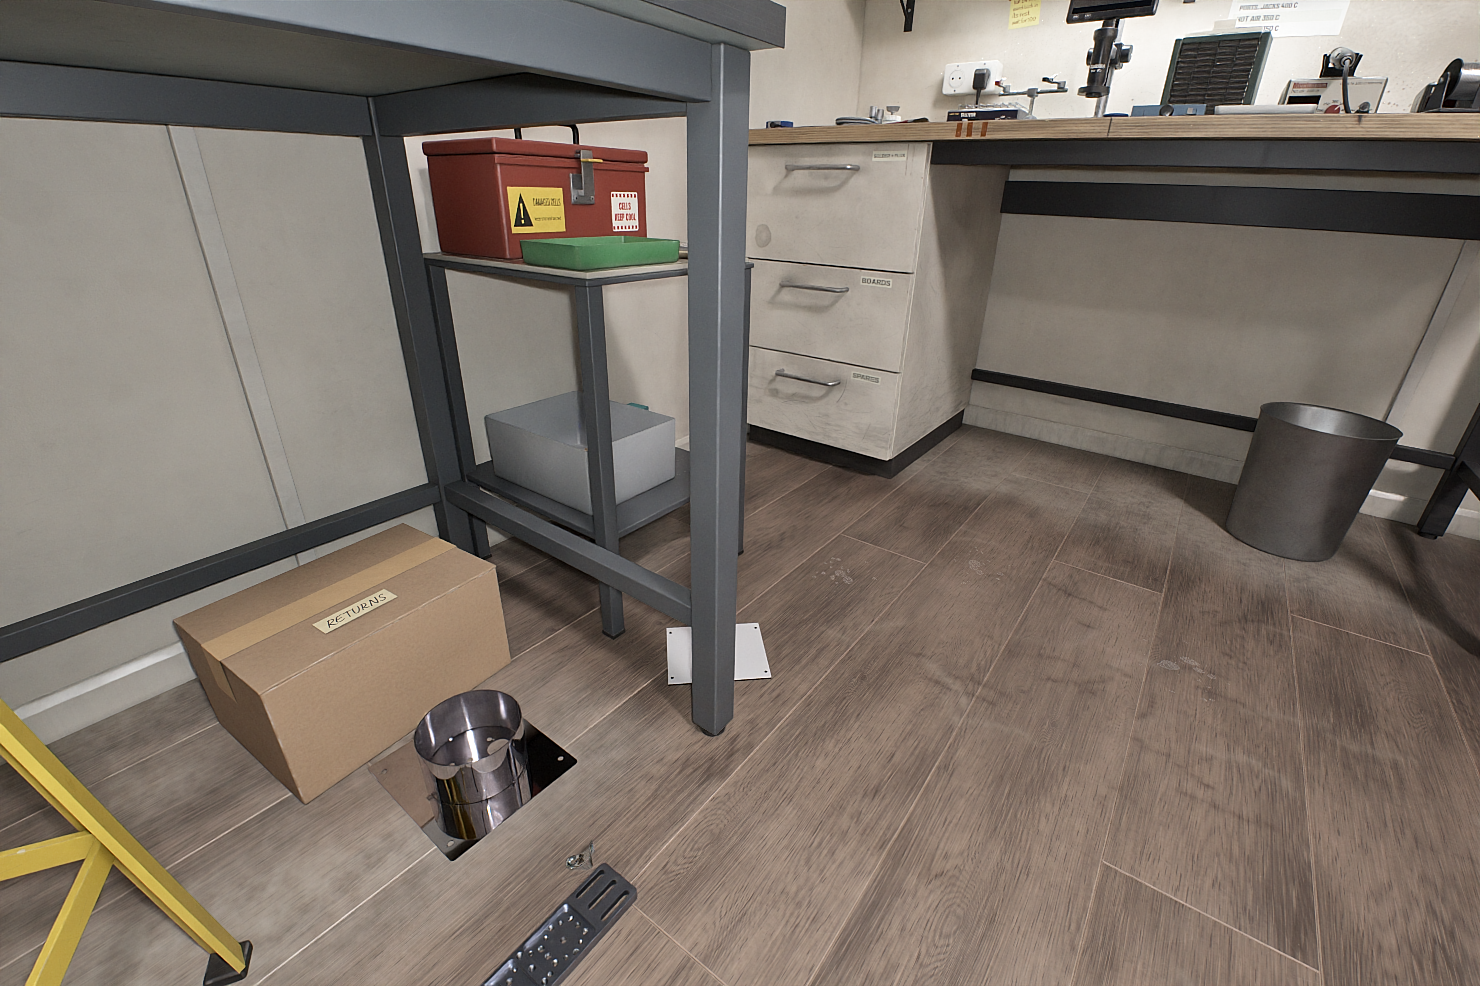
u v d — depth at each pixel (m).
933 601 1.104
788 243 1.469
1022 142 1.137
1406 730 0.842
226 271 0.787
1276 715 0.866
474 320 1.093
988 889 0.638
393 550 0.889
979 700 0.885
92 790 0.706
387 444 1.029
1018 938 0.594
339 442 0.968
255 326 0.839
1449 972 0.562
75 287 0.689
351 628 0.728
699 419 0.636
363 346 0.958
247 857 0.644
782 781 0.754
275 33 0.479
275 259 0.836
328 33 0.302
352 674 0.715
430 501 1.038
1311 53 1.285
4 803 0.684
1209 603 1.115
